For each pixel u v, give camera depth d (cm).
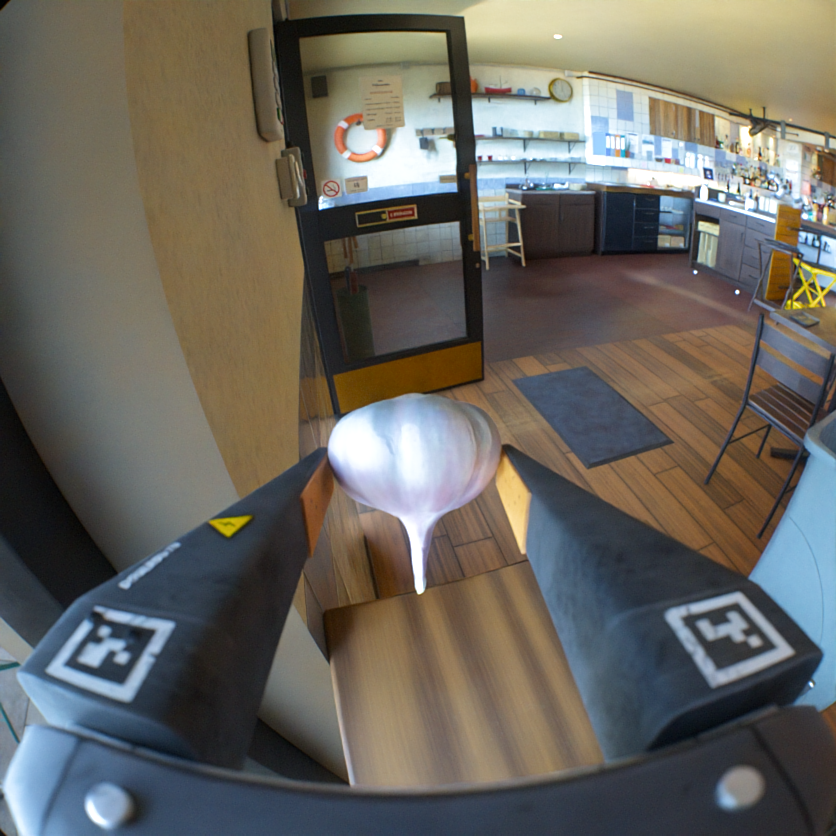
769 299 381.3
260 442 25.4
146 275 12.6
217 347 19.4
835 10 68.9
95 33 7.1
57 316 12.1
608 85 423.3
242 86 31.8
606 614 6.5
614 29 238.4
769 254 324.8
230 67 25.8
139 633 5.3
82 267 11.6
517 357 288.4
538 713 23.4
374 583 139.1
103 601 5.9
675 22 190.0
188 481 17.4
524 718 23.3
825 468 58.2
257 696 6.7
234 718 5.6
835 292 417.7
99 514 17.0
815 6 78.3
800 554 65.9
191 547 8.2
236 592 7.0
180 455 16.6
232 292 24.1
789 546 69.2
